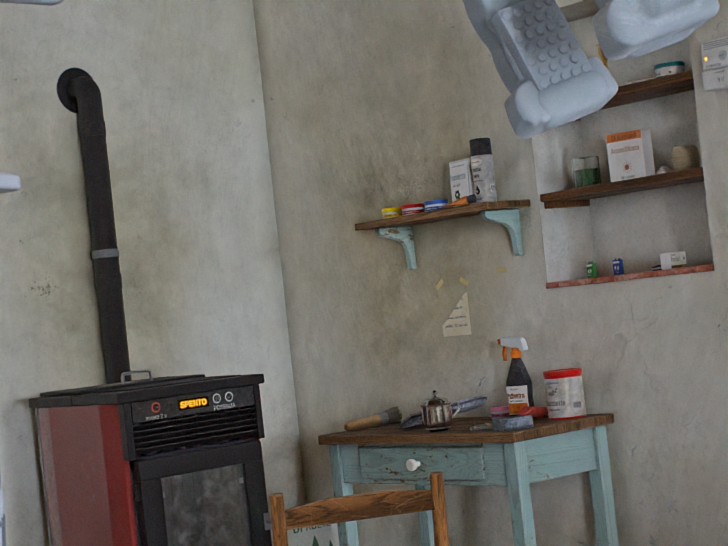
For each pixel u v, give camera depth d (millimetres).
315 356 5525
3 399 4884
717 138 4200
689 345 4317
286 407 5595
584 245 4813
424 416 4537
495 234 4835
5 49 4986
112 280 5043
